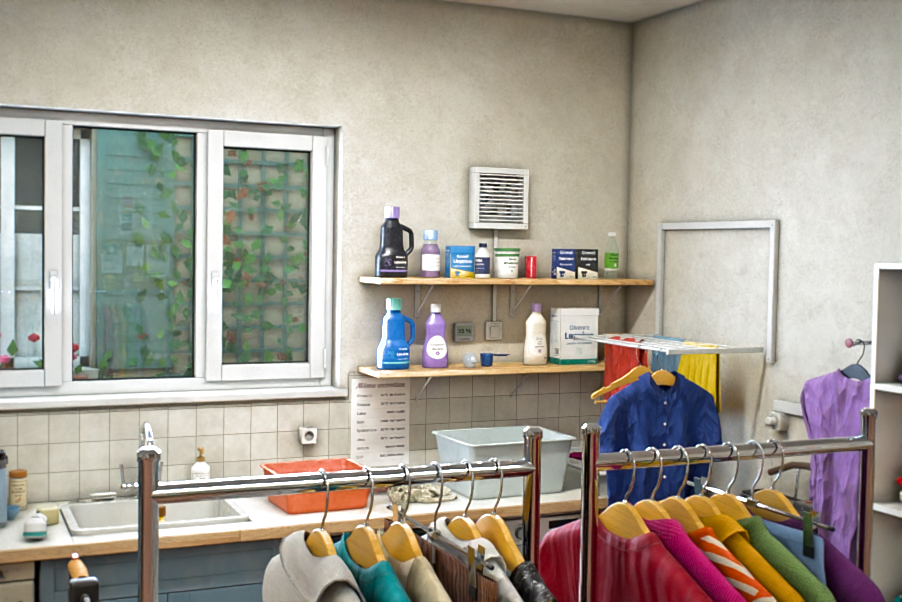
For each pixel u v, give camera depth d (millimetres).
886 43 3732
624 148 5115
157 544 1366
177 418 4328
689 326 4720
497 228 4800
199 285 4441
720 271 4531
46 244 4177
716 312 4555
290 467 4285
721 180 4524
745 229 4389
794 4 4135
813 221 4047
